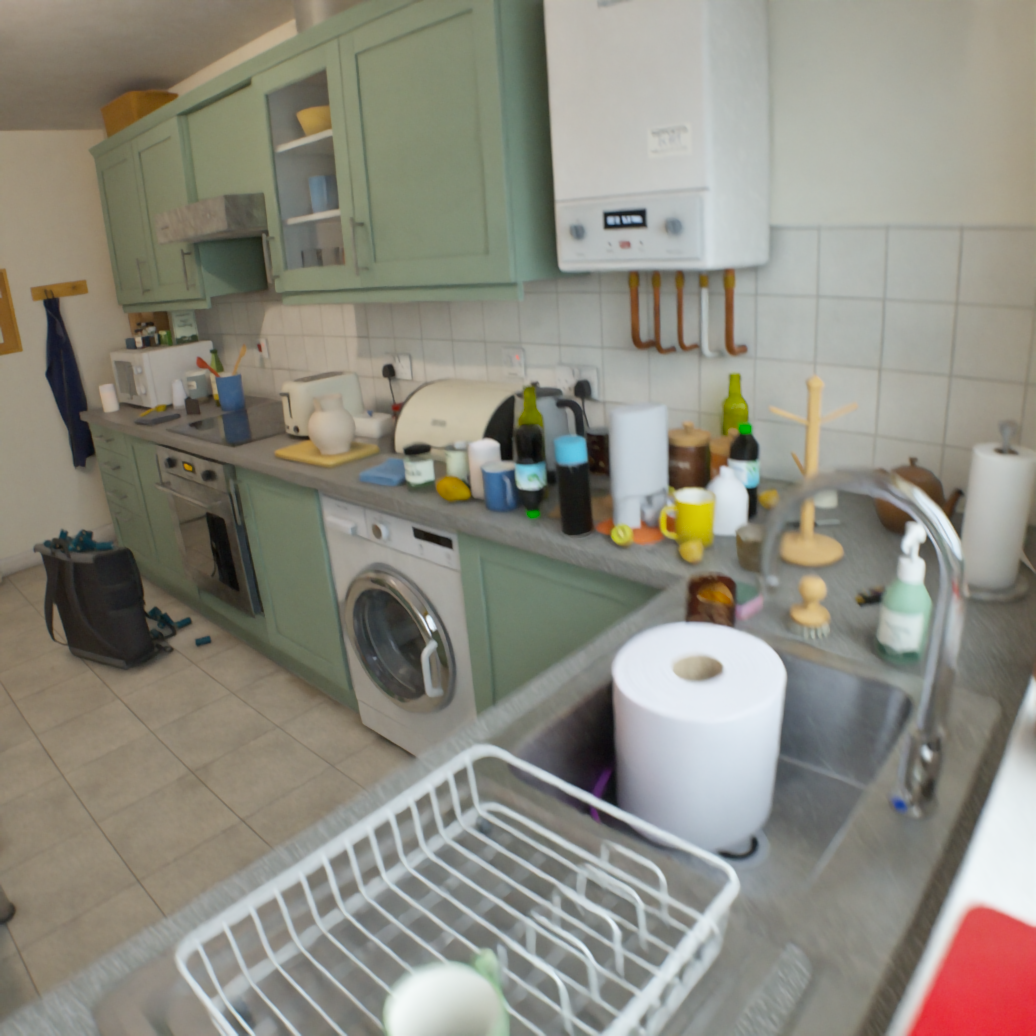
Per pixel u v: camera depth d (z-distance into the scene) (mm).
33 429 3899
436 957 626
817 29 1408
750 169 1495
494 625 1800
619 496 1470
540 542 1545
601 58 1444
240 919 662
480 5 1566
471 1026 513
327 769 2266
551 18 1487
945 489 1536
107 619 2793
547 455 1851
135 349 3424
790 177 1556
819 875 674
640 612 1211
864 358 1571
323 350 2922
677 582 1341
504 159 1670
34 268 3725
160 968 606
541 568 1619
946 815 725
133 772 2265
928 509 650
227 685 2751
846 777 1033
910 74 1325
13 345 3720
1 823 2030
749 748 877
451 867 729
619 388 2038
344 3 1973
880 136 1404
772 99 1522
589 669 1053
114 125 3073
